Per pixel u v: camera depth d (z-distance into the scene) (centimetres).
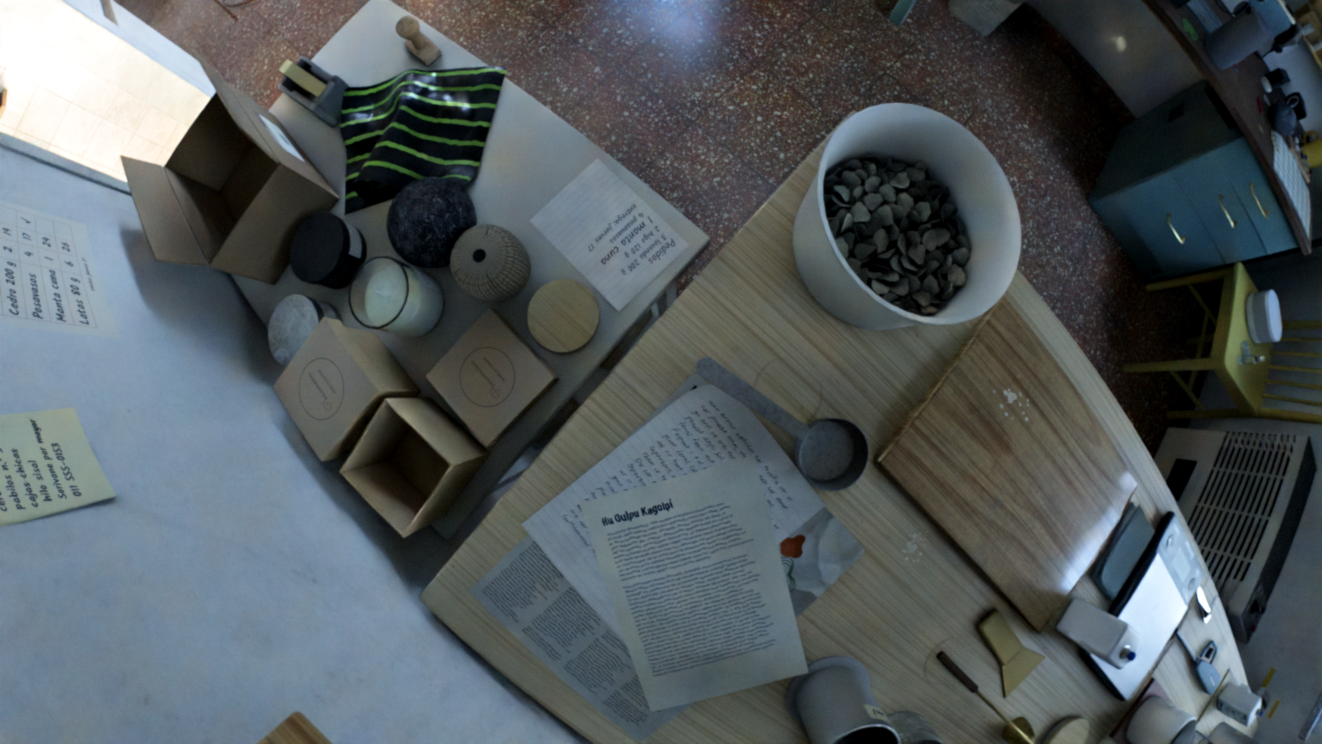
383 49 53.6
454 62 53.3
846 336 40.0
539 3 133.7
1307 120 51.8
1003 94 131.9
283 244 49.5
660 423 39.8
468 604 39.7
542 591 39.6
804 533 39.5
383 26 53.7
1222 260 88.3
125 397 25.8
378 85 53.0
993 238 32.1
